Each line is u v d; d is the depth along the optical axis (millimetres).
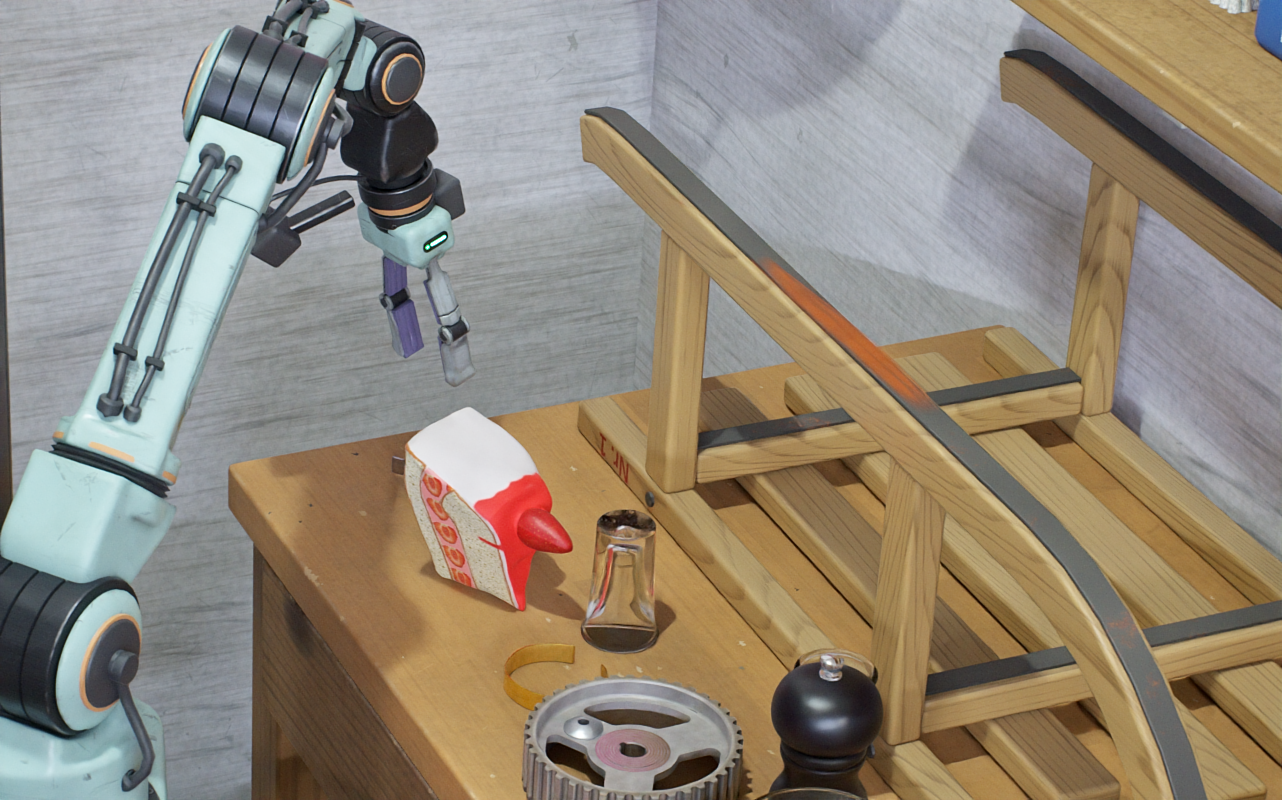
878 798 1989
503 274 3002
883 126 2634
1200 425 2319
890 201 2643
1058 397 2321
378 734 2100
